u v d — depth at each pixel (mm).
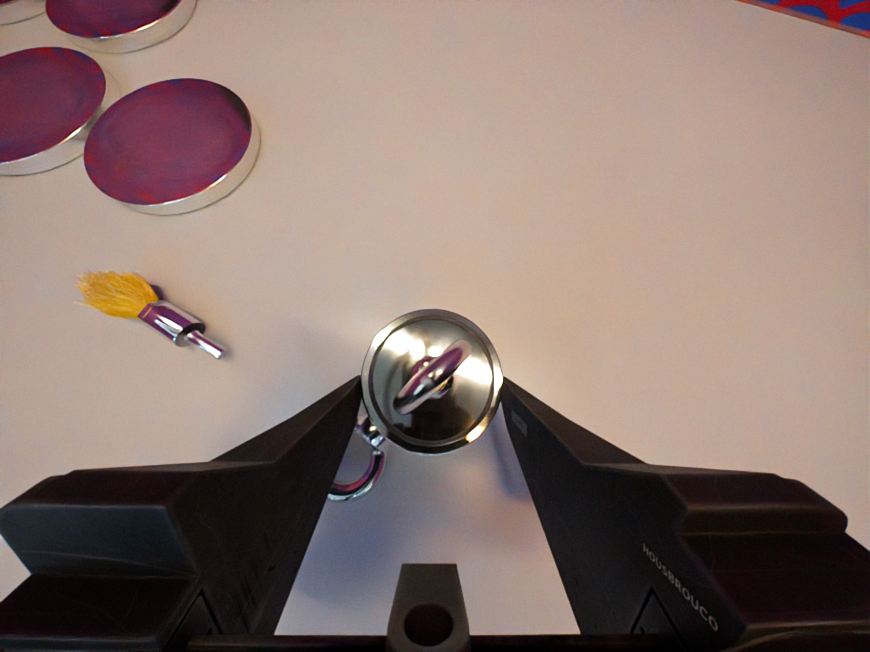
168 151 162
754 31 226
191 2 207
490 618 116
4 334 140
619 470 55
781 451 137
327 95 191
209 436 131
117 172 157
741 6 234
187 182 156
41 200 162
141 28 189
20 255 152
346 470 129
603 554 60
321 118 185
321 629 113
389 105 190
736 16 230
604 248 165
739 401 143
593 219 171
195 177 158
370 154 178
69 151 166
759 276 164
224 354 136
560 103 196
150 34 193
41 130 163
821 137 196
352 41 206
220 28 206
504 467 131
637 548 51
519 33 215
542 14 222
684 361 148
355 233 162
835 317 158
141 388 135
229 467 52
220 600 51
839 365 150
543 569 121
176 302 148
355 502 125
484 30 214
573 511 70
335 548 120
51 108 168
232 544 54
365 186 172
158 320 129
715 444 137
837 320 158
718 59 215
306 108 187
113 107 169
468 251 162
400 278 156
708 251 167
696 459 135
